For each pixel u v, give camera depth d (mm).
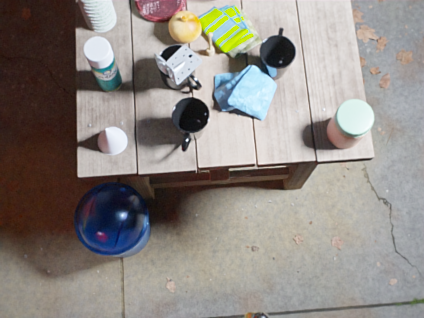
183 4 1519
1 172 2225
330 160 1422
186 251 2152
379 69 2359
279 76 1441
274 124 1443
